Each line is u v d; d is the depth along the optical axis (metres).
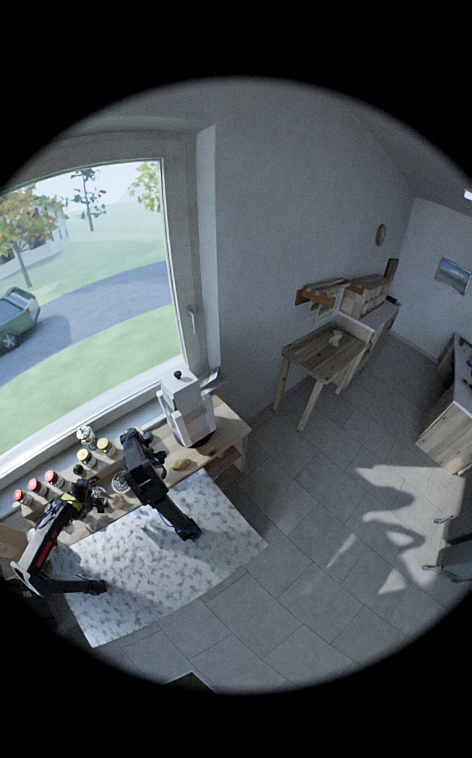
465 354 1.936
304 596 0.985
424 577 0.880
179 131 0.424
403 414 2.146
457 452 1.406
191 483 0.868
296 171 0.720
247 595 1.012
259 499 1.546
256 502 1.528
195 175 0.608
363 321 1.868
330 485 1.611
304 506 1.494
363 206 1.231
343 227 1.243
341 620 0.805
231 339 1.202
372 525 1.318
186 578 0.578
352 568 1.093
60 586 0.296
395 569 1.009
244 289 1.037
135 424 1.092
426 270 2.416
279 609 0.927
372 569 1.055
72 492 0.484
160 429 1.105
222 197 0.640
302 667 0.561
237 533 0.721
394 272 2.861
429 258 2.265
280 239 0.970
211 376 1.270
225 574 0.600
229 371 1.369
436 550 1.017
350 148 0.746
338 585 1.013
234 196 0.665
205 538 0.700
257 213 0.784
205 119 0.364
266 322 1.329
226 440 1.075
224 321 1.082
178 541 0.683
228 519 0.762
